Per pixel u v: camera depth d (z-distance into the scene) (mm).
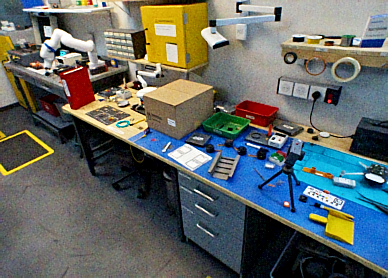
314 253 1472
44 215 2100
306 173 1205
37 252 1799
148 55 1914
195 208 1458
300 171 1220
